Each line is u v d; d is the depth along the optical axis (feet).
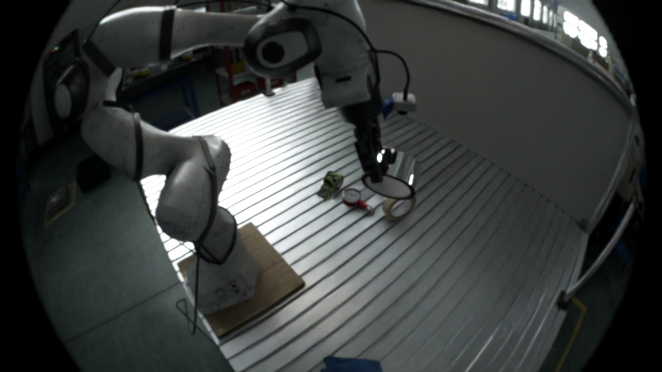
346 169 3.690
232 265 2.125
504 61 3.007
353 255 2.723
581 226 2.744
